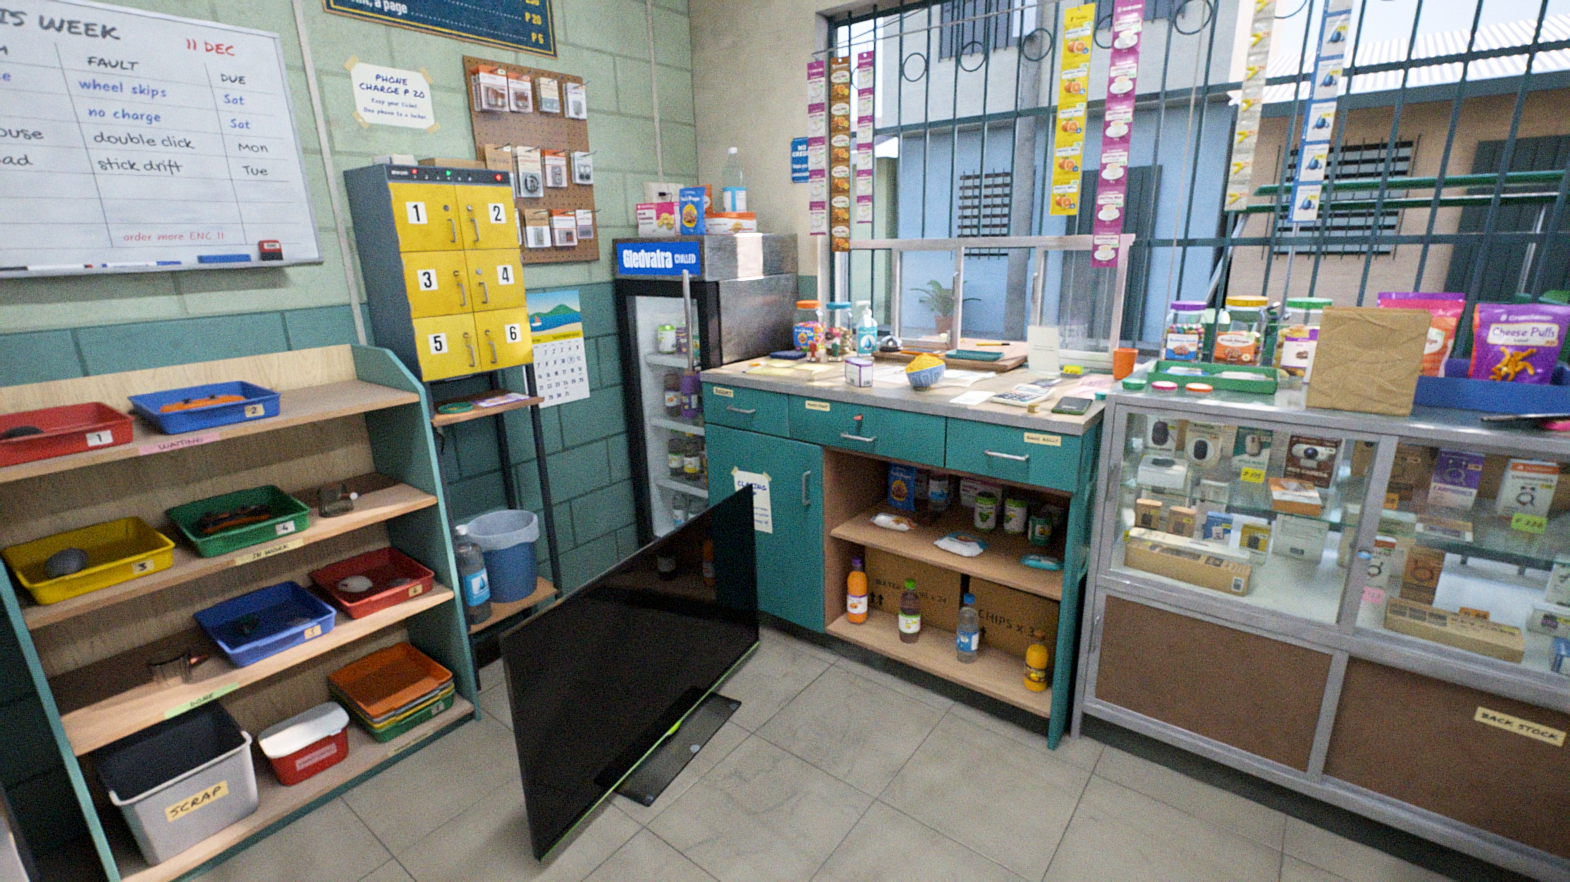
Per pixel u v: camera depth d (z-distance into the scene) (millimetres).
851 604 2274
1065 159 1979
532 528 2278
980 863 1548
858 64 2297
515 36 2221
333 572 1997
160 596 1722
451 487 2287
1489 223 1607
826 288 2740
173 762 1760
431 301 1890
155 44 1570
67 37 1464
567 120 2394
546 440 2545
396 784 1823
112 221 1558
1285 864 1526
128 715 1450
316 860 1603
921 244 2424
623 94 2582
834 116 2393
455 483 2297
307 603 1846
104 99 1520
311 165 1848
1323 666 1515
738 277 2454
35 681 1299
